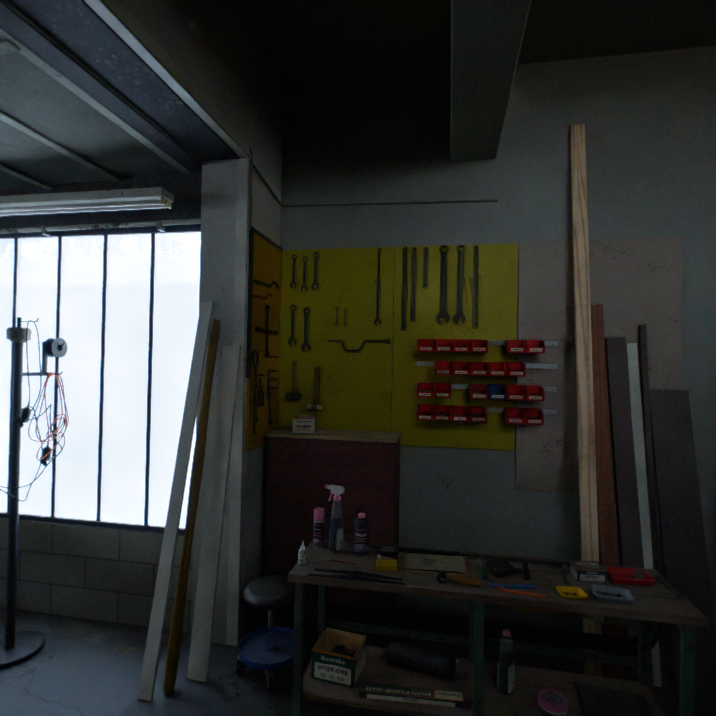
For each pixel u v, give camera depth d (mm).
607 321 2985
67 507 3168
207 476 2871
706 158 2913
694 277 2915
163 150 2715
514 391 3072
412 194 3246
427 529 3194
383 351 3247
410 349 3213
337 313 3302
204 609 2563
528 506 3075
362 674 2121
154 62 1968
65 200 2856
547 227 3079
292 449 3013
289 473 3014
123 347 3108
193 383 2743
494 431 3103
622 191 2999
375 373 3255
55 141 2601
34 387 3230
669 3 2588
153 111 2341
